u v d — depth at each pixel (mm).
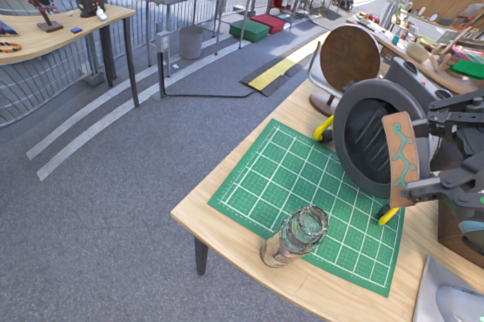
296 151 561
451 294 340
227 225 427
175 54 2132
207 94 1807
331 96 658
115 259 975
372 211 485
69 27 895
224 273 1039
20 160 1163
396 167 195
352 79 589
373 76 535
